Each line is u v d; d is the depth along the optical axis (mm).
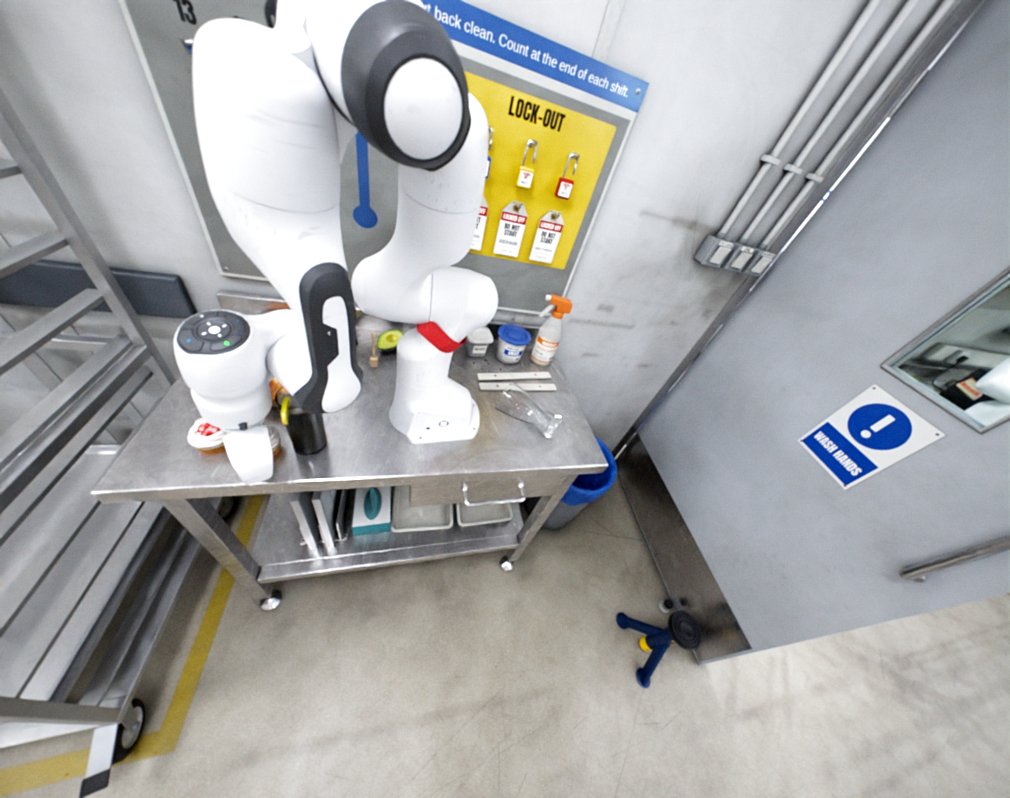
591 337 1250
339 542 1086
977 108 756
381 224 806
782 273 1144
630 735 1122
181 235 747
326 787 884
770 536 1108
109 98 583
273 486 602
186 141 631
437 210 402
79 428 646
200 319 387
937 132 814
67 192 657
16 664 606
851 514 909
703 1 660
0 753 798
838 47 765
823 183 999
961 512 728
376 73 226
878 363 882
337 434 702
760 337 1200
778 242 1119
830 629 932
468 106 281
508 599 1330
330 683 1028
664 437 1622
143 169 657
